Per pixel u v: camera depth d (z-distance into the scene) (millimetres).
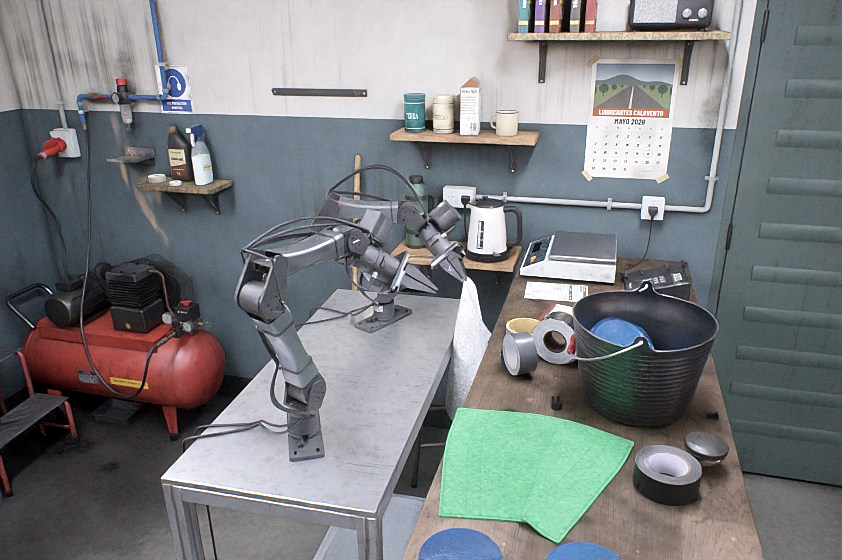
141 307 3008
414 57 2585
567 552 1190
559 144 2558
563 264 2353
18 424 2862
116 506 2712
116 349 3028
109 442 3120
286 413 1576
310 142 2833
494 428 1543
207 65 2831
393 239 2895
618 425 1554
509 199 2668
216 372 3096
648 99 2413
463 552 1194
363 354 1843
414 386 1682
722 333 2658
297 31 2672
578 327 1547
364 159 2795
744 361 2676
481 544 1211
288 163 2897
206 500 1358
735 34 2248
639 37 2142
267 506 1323
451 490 1345
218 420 1552
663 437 1508
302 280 3098
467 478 1379
